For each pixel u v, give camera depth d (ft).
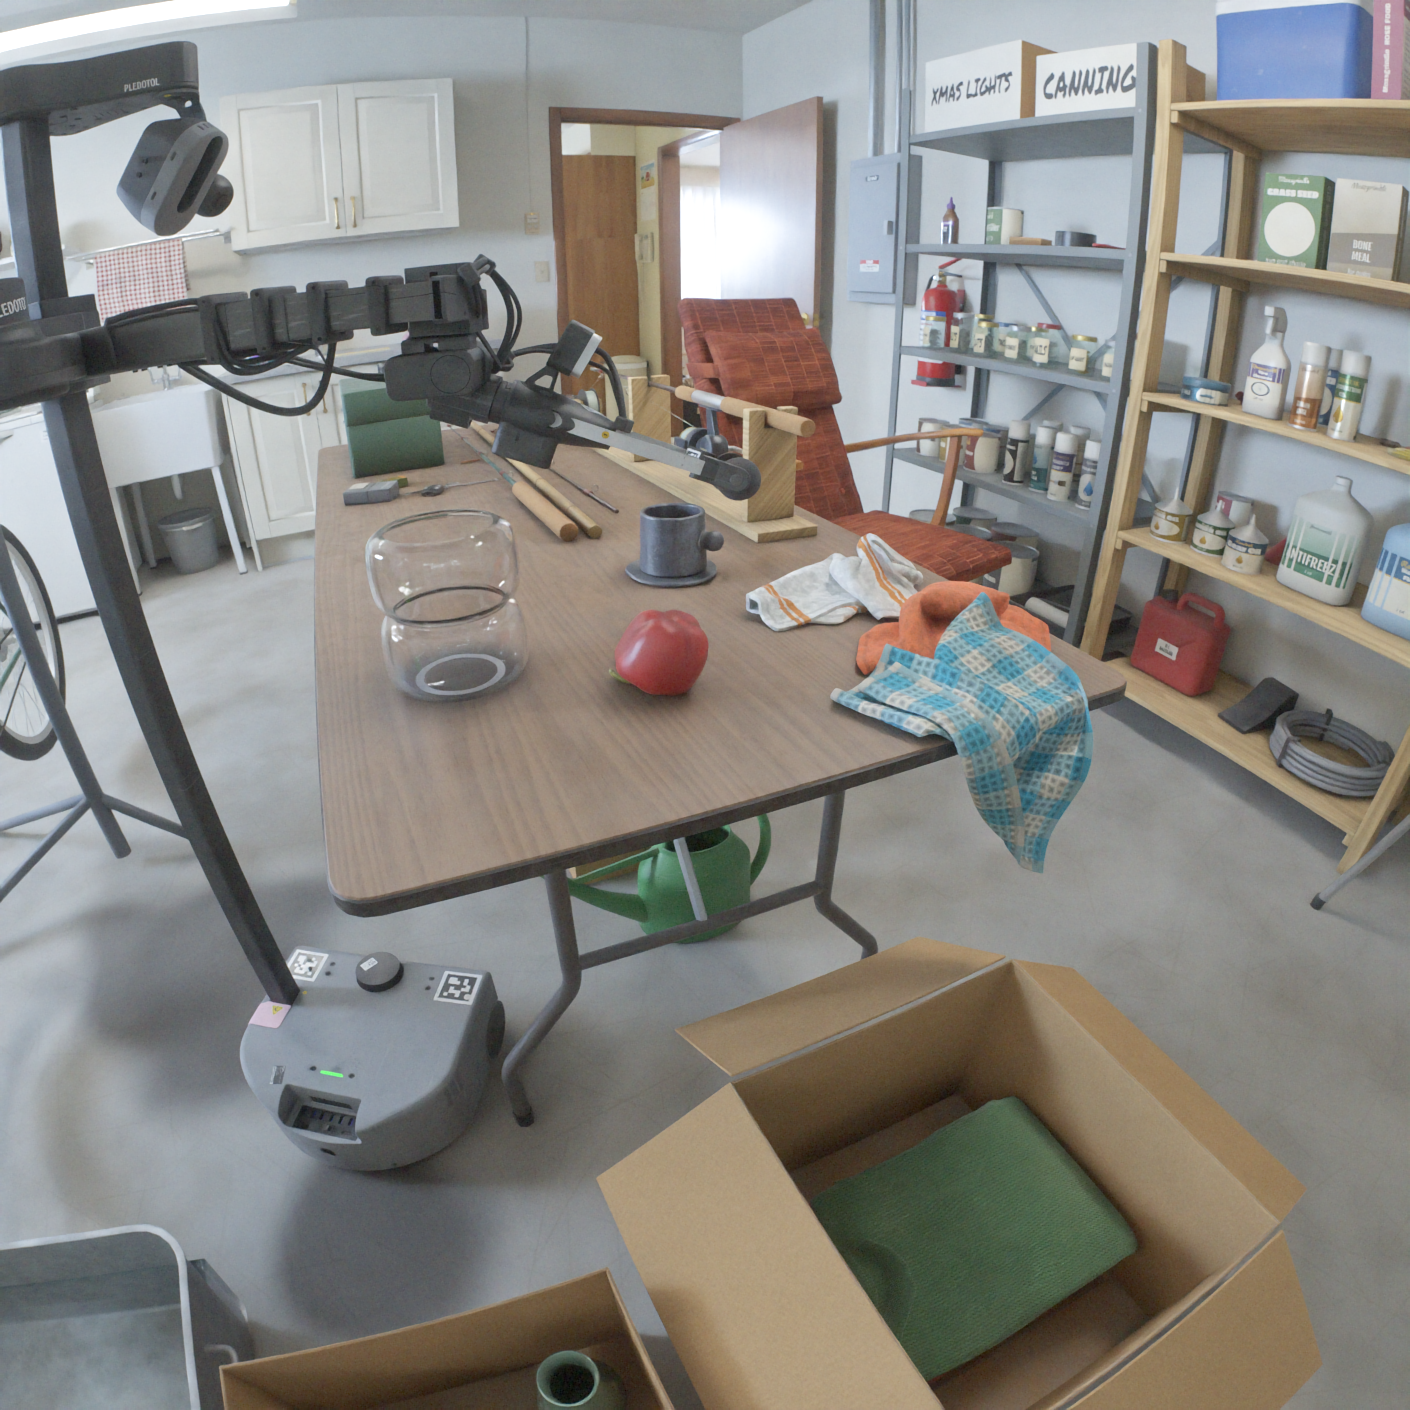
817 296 10.929
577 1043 3.941
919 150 8.518
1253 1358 1.602
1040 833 2.380
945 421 8.447
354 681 2.493
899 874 5.086
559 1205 3.111
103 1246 2.094
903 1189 2.705
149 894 4.784
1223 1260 2.065
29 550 8.483
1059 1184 2.595
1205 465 6.313
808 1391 1.751
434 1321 1.924
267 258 10.072
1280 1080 3.371
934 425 8.311
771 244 11.492
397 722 2.263
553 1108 3.579
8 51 5.026
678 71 10.936
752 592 2.893
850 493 7.167
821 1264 2.010
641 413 4.852
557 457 5.429
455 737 2.190
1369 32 3.076
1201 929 4.440
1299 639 5.993
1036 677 2.411
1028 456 7.892
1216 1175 2.110
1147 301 5.220
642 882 4.450
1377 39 2.816
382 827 1.830
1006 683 2.376
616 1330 2.502
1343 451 4.156
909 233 8.992
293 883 4.977
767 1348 1.899
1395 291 3.473
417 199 9.718
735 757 2.095
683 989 4.278
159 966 4.223
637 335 18.176
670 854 4.359
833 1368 1.769
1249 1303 1.693
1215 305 5.751
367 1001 3.532
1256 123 4.125
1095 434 7.605
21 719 6.905
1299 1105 3.210
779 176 10.740
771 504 3.776
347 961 3.754
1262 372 4.793
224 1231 2.810
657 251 16.185
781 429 3.472
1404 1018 3.546
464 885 1.693
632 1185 2.509
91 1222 2.699
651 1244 2.320
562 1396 2.277
